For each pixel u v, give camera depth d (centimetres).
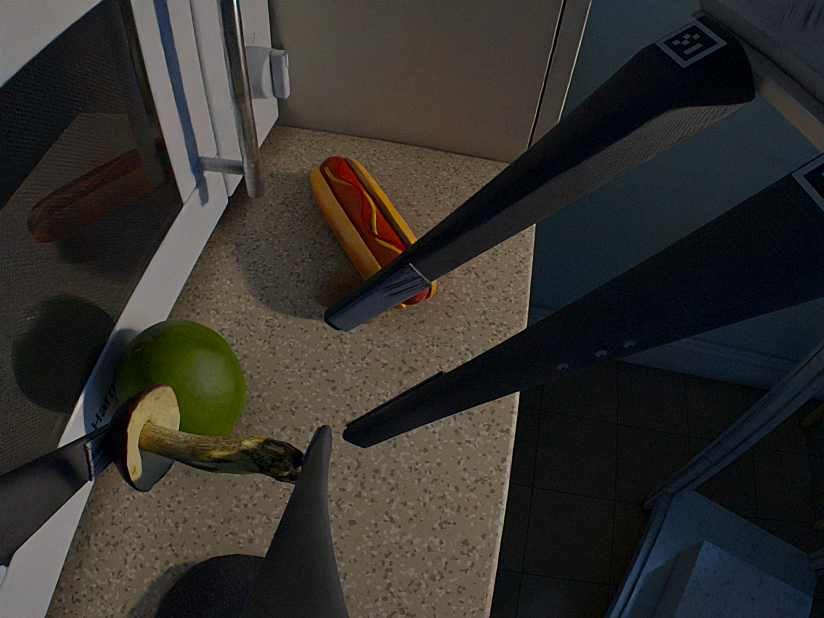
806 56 10.5
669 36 13.3
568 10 36.2
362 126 48.3
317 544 10.2
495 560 28.7
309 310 37.6
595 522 119.0
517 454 128.2
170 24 26.8
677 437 132.2
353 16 39.8
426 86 43.8
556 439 130.9
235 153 40.3
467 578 28.0
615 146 13.8
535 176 14.3
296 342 36.1
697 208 102.7
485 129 46.1
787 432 133.7
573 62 39.5
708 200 100.5
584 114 14.0
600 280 125.2
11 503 11.1
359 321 16.9
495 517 30.1
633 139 13.7
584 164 14.1
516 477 124.8
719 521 104.4
